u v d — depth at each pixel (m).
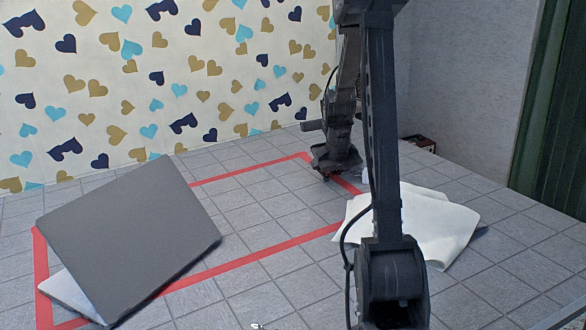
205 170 1.264
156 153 1.354
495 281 0.783
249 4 1.323
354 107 0.983
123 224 0.798
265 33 1.381
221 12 1.292
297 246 0.911
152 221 0.838
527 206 0.995
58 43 1.124
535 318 0.702
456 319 0.709
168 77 1.287
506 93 2.231
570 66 2.005
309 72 1.509
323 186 1.136
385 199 0.560
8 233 1.023
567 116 2.049
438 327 0.697
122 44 1.196
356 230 0.908
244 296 0.786
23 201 1.161
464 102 2.481
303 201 1.074
